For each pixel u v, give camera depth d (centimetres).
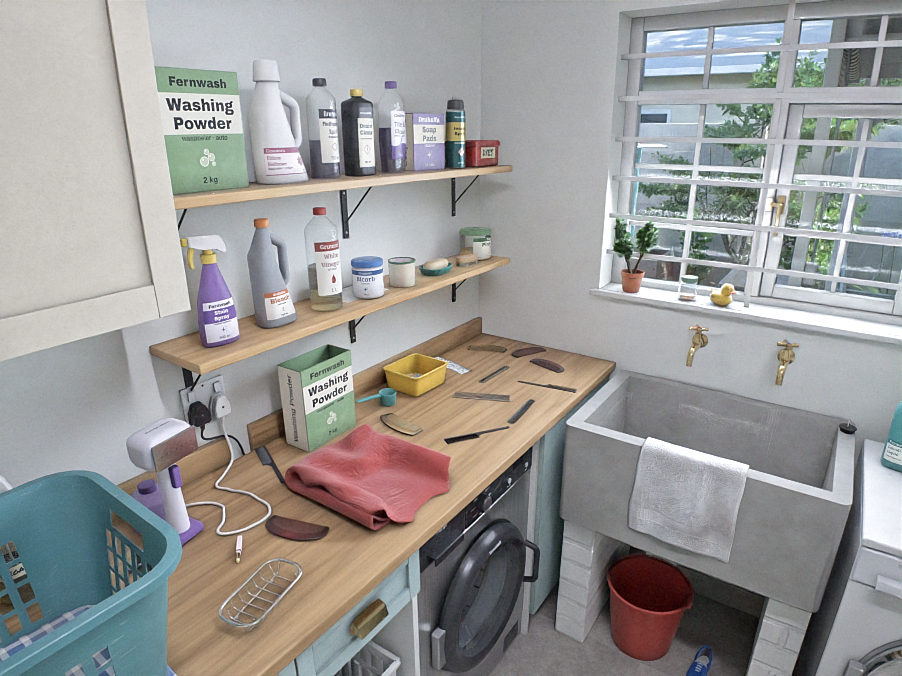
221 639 95.2
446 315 224.7
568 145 200.5
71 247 83.3
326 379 153.9
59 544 95.3
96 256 86.5
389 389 182.5
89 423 119.3
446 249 216.0
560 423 182.5
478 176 204.0
